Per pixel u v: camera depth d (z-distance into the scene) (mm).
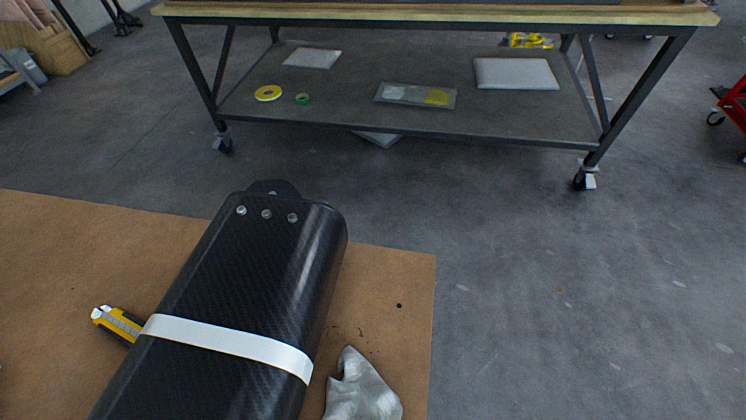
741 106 1925
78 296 548
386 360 452
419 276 534
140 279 563
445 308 1427
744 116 1869
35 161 2320
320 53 2457
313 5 1419
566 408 1159
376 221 1772
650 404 1152
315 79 2217
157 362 325
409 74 2185
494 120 1788
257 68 2380
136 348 340
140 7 4544
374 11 1352
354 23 1414
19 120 2710
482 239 1654
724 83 2444
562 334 1326
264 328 342
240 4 1485
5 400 448
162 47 3553
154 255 595
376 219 1781
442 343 1331
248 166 2142
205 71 3103
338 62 2365
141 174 2154
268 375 318
